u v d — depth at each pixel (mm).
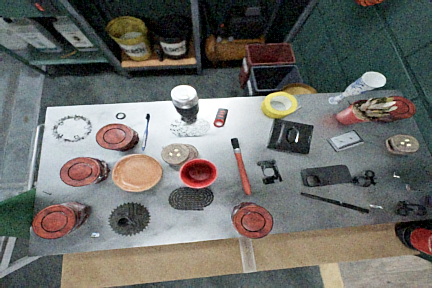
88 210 463
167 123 537
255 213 428
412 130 559
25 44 1528
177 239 452
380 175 516
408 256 1235
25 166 1308
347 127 554
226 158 514
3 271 589
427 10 511
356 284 1178
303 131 523
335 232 580
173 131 531
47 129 519
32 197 462
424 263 1227
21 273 1130
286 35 1275
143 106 549
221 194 486
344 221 478
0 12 883
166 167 501
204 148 520
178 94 433
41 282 1120
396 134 553
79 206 446
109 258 538
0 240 584
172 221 463
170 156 452
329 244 570
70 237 445
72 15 930
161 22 1202
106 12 1248
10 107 1428
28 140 1361
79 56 1336
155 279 527
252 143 529
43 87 1490
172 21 1214
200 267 540
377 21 651
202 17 1392
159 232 455
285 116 548
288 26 1236
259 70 1182
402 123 565
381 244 575
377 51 663
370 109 473
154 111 546
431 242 491
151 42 1425
